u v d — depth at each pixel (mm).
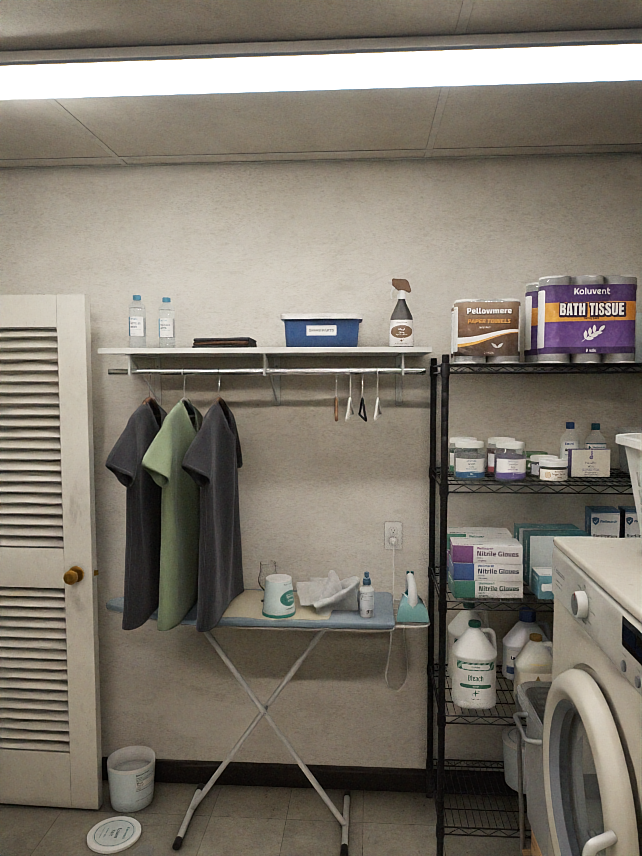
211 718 2926
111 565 2907
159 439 2252
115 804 2753
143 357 2833
